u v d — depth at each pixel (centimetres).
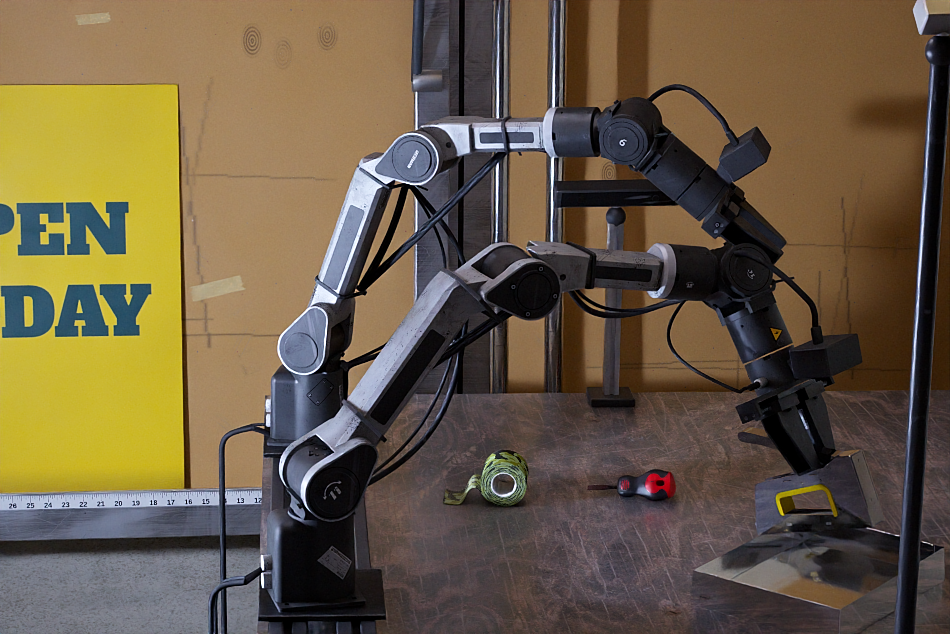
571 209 357.4
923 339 205.3
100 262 350.0
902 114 360.3
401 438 313.5
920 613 256.9
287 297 355.0
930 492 295.4
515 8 350.8
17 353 350.9
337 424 244.5
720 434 317.0
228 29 346.7
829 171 360.7
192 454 357.9
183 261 352.3
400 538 277.1
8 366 351.1
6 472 353.7
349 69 349.8
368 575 252.7
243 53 347.6
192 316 354.0
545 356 349.8
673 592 261.9
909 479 208.7
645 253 253.3
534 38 352.0
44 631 382.6
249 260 353.4
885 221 363.2
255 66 348.2
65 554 379.7
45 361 351.6
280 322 355.6
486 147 279.7
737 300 253.1
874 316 365.8
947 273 365.8
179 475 356.7
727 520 284.6
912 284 365.5
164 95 347.0
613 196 322.1
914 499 209.0
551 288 243.9
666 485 289.7
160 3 345.0
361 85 350.4
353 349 357.6
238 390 356.8
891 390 337.8
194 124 348.7
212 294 353.6
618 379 329.2
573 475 299.9
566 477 299.1
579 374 362.3
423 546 274.7
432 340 242.8
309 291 355.2
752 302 253.3
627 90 355.0
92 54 345.2
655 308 260.3
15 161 346.2
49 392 352.4
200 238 351.9
